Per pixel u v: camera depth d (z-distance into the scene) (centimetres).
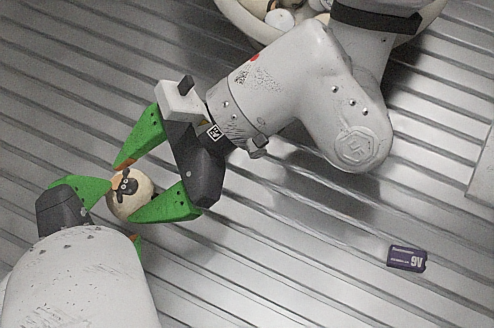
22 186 80.8
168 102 51.5
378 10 55.4
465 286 73.1
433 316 72.5
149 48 89.0
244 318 72.6
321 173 79.9
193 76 88.1
